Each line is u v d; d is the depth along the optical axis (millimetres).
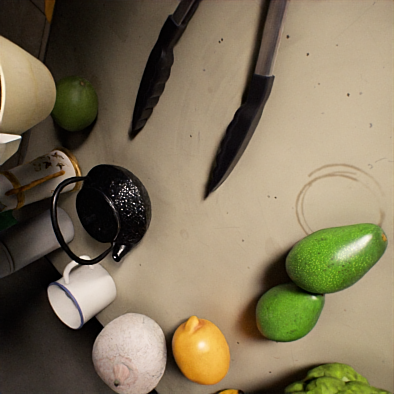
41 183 534
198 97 393
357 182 327
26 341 1945
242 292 464
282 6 295
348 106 307
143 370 543
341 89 305
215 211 440
